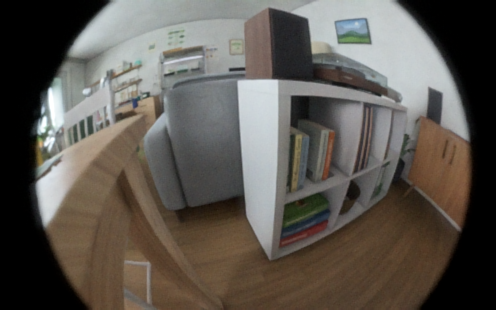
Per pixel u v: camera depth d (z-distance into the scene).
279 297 0.555
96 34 0.779
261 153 0.581
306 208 0.767
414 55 0.579
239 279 0.655
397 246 0.618
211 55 2.858
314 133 0.579
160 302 0.461
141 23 1.412
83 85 1.622
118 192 0.146
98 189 0.065
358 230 0.836
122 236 0.124
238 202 1.159
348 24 1.167
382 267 0.542
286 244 0.777
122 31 1.292
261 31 0.401
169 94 0.609
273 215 0.586
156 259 0.223
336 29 1.404
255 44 0.461
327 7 1.266
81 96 1.662
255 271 0.696
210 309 0.437
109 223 0.106
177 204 0.848
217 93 0.680
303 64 0.453
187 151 0.752
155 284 0.551
